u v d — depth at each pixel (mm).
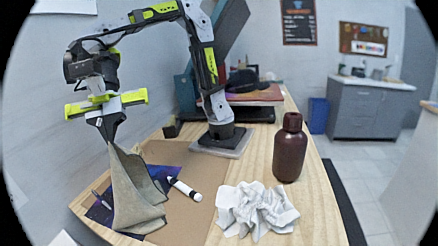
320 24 1546
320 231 217
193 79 876
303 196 301
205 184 378
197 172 424
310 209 267
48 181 246
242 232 229
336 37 1552
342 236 194
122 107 259
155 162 482
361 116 1458
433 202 354
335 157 1481
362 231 690
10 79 149
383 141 1536
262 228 249
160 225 260
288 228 227
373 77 1338
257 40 1890
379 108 1336
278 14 1648
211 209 305
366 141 1624
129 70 539
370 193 943
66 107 211
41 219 202
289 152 302
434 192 365
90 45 206
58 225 244
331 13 1427
